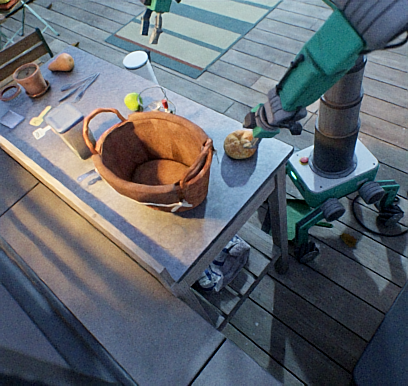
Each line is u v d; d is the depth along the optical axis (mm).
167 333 930
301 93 654
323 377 1490
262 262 1495
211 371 861
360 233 1799
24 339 1831
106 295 1020
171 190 851
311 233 1849
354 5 456
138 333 944
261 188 1018
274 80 2530
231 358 868
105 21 3426
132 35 3192
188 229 971
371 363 938
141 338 935
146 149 1087
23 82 1368
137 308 982
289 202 1967
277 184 1143
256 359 1575
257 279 1480
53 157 1227
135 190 869
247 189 1005
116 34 3252
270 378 829
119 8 3513
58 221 1200
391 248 1730
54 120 1102
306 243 1719
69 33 3431
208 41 2926
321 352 1566
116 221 1031
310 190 1524
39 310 634
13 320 1901
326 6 2889
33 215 1235
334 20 499
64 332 605
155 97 1298
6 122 1369
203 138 922
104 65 1470
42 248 1152
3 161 1417
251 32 2890
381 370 925
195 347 898
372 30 455
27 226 1213
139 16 3348
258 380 832
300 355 1551
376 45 467
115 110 999
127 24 3310
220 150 1102
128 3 3534
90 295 1030
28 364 330
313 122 2252
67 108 1122
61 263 1107
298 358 1546
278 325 1634
